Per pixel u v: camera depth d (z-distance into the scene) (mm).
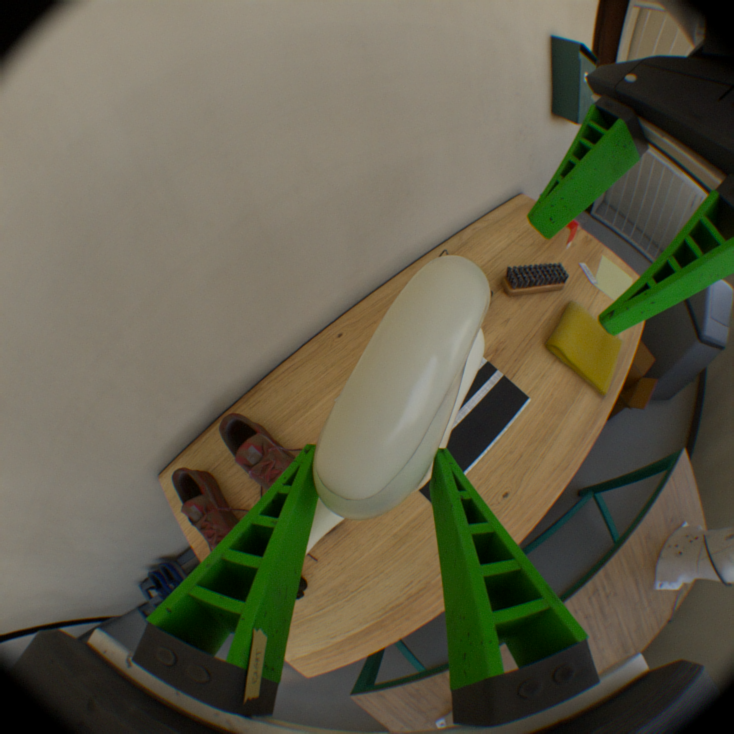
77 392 233
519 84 349
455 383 54
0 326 75
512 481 382
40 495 174
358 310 553
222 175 242
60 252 130
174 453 457
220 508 368
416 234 544
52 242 112
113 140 105
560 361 455
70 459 246
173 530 605
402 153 378
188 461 455
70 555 258
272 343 481
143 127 124
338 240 430
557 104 437
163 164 179
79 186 107
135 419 346
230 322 391
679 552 192
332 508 70
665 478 365
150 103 105
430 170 440
